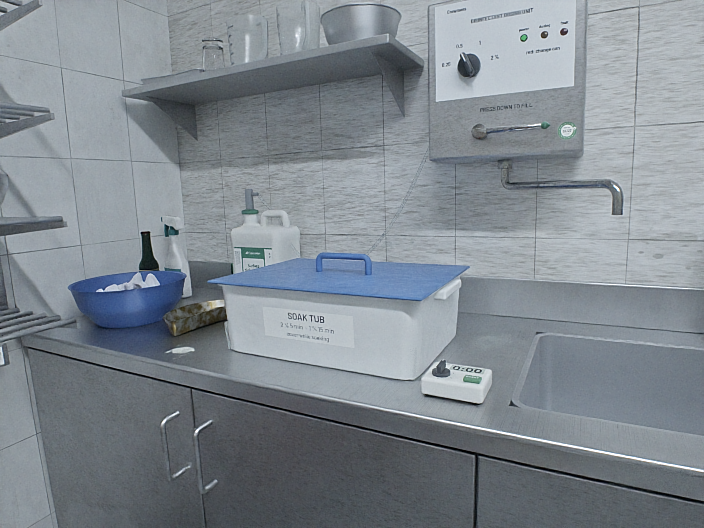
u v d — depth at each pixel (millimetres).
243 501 882
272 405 800
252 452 848
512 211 1132
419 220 1248
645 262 1015
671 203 975
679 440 570
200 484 866
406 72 1200
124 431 1031
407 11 1173
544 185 921
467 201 1180
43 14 1192
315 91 1333
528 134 936
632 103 979
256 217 1383
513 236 1141
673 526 536
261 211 1494
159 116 1545
